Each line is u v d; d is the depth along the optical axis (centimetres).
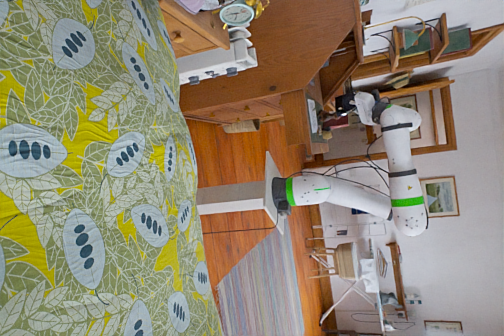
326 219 564.6
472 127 495.4
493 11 255.7
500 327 502.9
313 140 179.3
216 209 180.5
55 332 29.6
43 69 32.1
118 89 41.2
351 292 560.7
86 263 33.5
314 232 569.8
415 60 389.6
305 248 504.7
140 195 43.1
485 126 490.8
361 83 455.0
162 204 47.9
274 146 414.1
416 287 531.1
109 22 44.0
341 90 263.3
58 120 32.7
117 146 39.3
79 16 39.0
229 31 143.3
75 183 33.7
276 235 372.7
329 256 567.3
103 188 37.1
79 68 36.4
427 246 522.7
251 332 274.0
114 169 38.8
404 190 148.8
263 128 379.6
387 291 544.0
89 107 36.3
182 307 51.9
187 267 55.0
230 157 279.6
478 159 495.8
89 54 38.6
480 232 501.1
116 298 36.6
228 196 174.6
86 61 37.7
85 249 33.7
